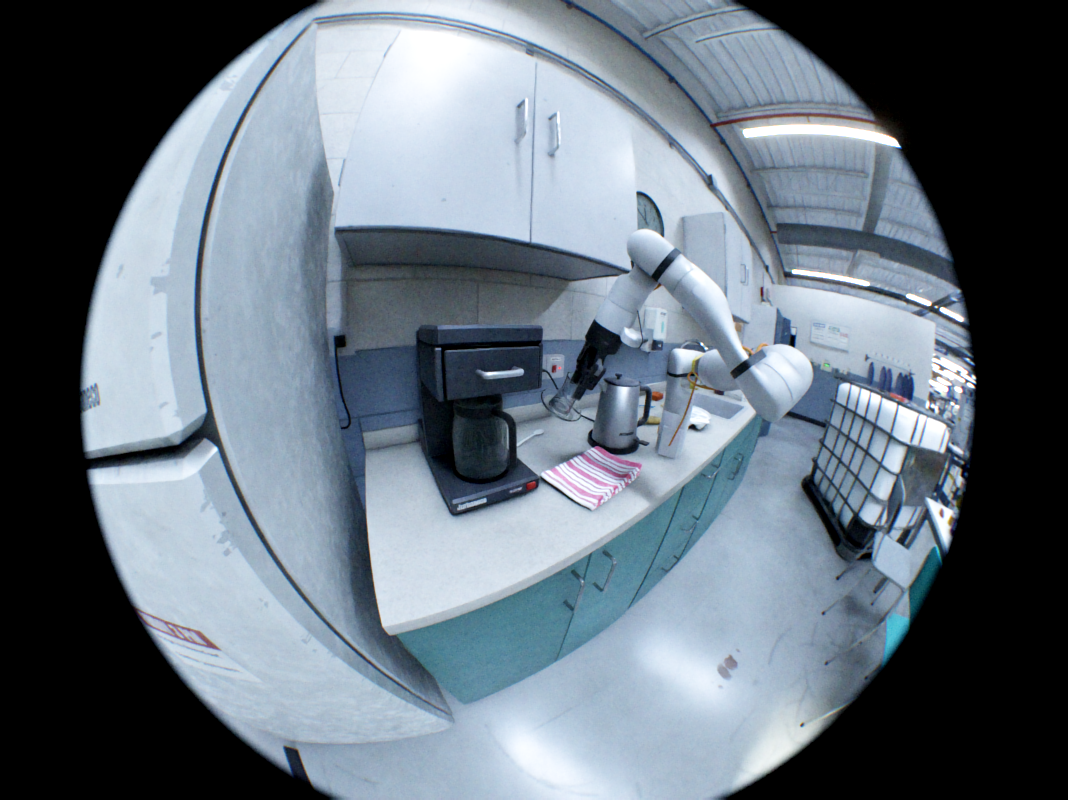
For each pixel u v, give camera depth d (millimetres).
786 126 642
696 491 799
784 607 653
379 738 215
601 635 844
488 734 389
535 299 912
